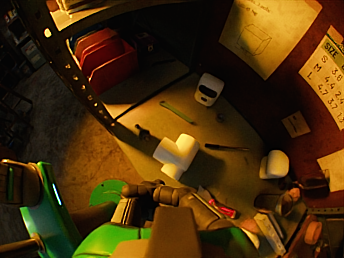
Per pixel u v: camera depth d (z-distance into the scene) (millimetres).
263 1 143
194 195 91
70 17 153
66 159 1136
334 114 129
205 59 441
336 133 134
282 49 192
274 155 302
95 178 1088
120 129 424
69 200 968
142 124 434
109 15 165
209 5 264
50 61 139
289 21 129
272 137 373
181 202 90
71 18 148
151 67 546
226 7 232
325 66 110
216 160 393
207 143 402
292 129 281
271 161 302
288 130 297
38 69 1789
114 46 468
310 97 186
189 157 331
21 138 1147
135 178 1115
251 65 302
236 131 435
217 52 376
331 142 155
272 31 184
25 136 1193
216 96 393
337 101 111
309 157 246
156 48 564
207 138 421
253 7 176
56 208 273
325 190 187
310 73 157
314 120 197
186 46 500
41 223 227
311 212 243
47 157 1120
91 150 1195
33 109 1376
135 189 104
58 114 1349
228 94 459
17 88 1603
